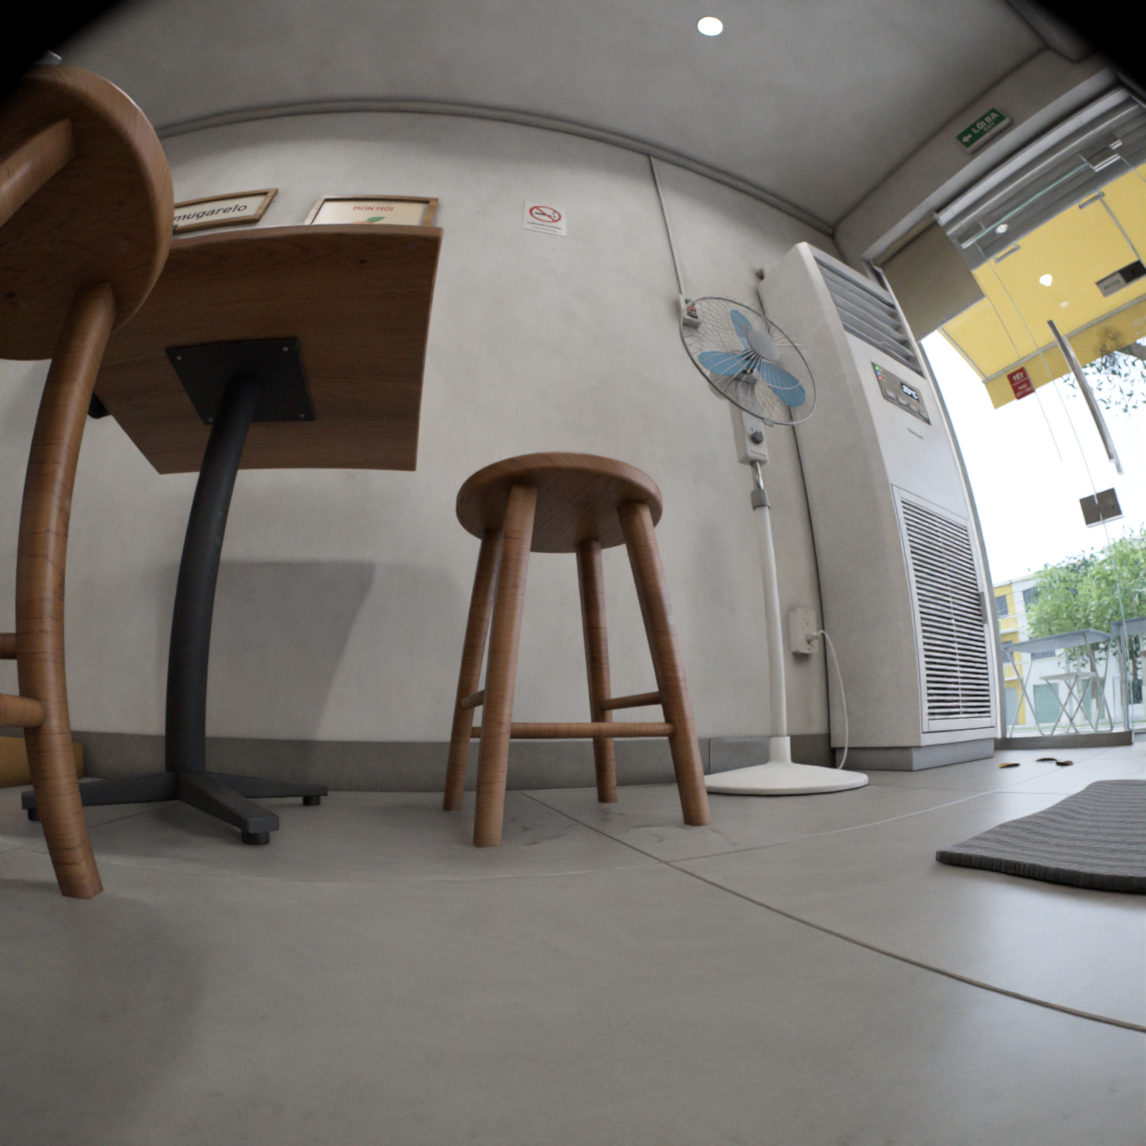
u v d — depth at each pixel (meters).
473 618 0.739
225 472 0.569
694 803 0.596
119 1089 0.075
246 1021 0.139
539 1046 0.152
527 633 1.091
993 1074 0.088
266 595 0.923
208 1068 0.104
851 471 1.200
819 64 0.771
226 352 0.510
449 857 0.446
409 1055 0.139
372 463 0.918
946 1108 0.083
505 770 0.521
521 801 0.863
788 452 1.400
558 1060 0.143
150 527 0.837
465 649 0.737
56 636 0.204
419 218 1.085
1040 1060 0.083
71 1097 0.060
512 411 1.128
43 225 0.088
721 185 1.582
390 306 0.508
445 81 1.007
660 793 0.950
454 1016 0.170
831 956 0.206
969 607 1.196
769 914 0.277
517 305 1.164
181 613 0.532
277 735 0.909
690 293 1.371
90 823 0.386
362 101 1.014
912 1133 0.079
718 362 0.984
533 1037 0.158
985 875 0.271
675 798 0.867
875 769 1.161
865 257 1.679
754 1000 0.176
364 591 0.990
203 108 0.710
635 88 1.099
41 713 0.187
